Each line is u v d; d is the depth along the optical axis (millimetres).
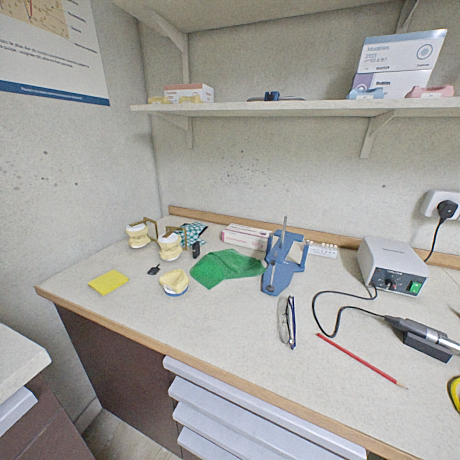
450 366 397
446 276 657
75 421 839
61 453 385
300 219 840
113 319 474
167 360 427
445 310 526
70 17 581
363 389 356
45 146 583
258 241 758
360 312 513
